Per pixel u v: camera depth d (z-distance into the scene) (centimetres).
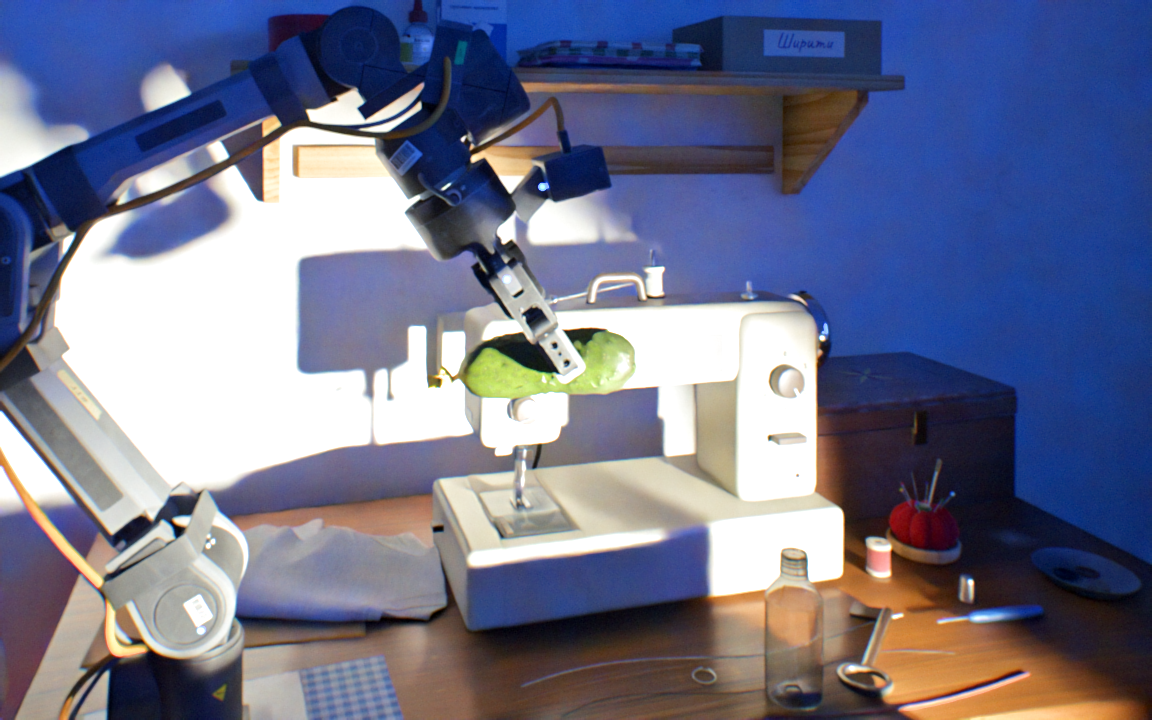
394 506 111.3
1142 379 149.2
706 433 100.7
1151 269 149.5
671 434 126.7
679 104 126.4
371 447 115.4
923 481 110.3
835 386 114.1
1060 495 145.0
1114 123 147.0
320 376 113.6
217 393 110.4
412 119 65.2
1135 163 148.3
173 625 61.1
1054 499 144.7
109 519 62.1
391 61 63.9
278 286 112.1
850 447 107.3
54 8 105.0
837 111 118.2
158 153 62.3
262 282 111.6
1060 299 144.5
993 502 113.2
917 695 74.4
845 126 118.2
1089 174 145.8
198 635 61.4
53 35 105.0
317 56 63.9
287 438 112.6
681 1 126.2
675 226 126.5
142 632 61.0
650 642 81.8
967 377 118.8
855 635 83.1
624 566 85.7
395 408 116.2
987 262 140.7
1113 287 147.4
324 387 113.8
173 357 109.0
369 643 81.6
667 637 82.7
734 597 89.8
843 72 113.1
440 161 65.2
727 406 96.0
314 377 113.4
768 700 73.5
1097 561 95.9
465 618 82.4
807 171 125.3
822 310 98.6
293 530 103.6
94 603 88.6
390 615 85.3
